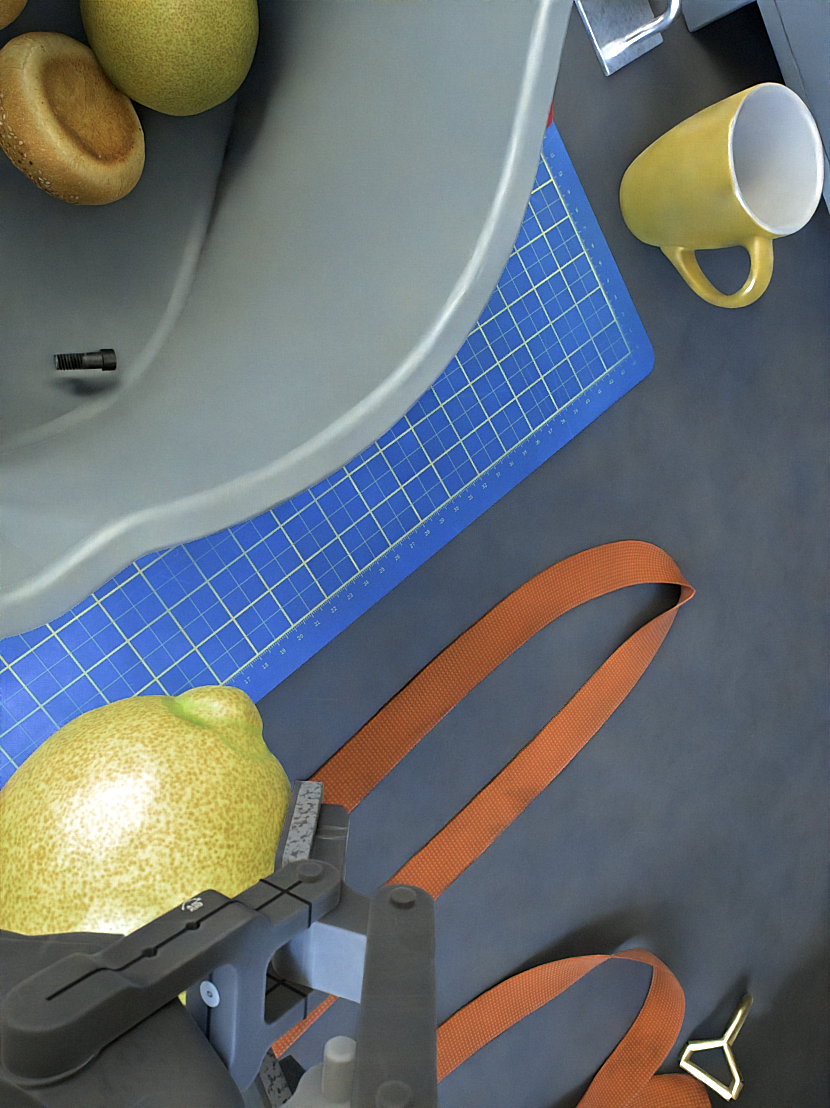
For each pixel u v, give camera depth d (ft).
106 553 0.718
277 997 0.577
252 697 1.712
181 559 1.627
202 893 0.539
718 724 2.397
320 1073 0.469
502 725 2.031
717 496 2.345
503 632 2.012
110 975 0.455
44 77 1.281
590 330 2.082
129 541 0.726
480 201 0.915
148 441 1.114
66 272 1.488
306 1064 1.827
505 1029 2.080
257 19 1.359
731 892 2.463
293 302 1.193
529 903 2.101
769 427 2.433
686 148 1.885
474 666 1.977
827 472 2.570
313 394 0.933
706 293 2.002
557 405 2.045
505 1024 2.079
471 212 0.922
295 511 1.734
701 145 1.850
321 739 1.802
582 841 2.174
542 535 2.058
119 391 1.534
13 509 0.823
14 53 1.263
